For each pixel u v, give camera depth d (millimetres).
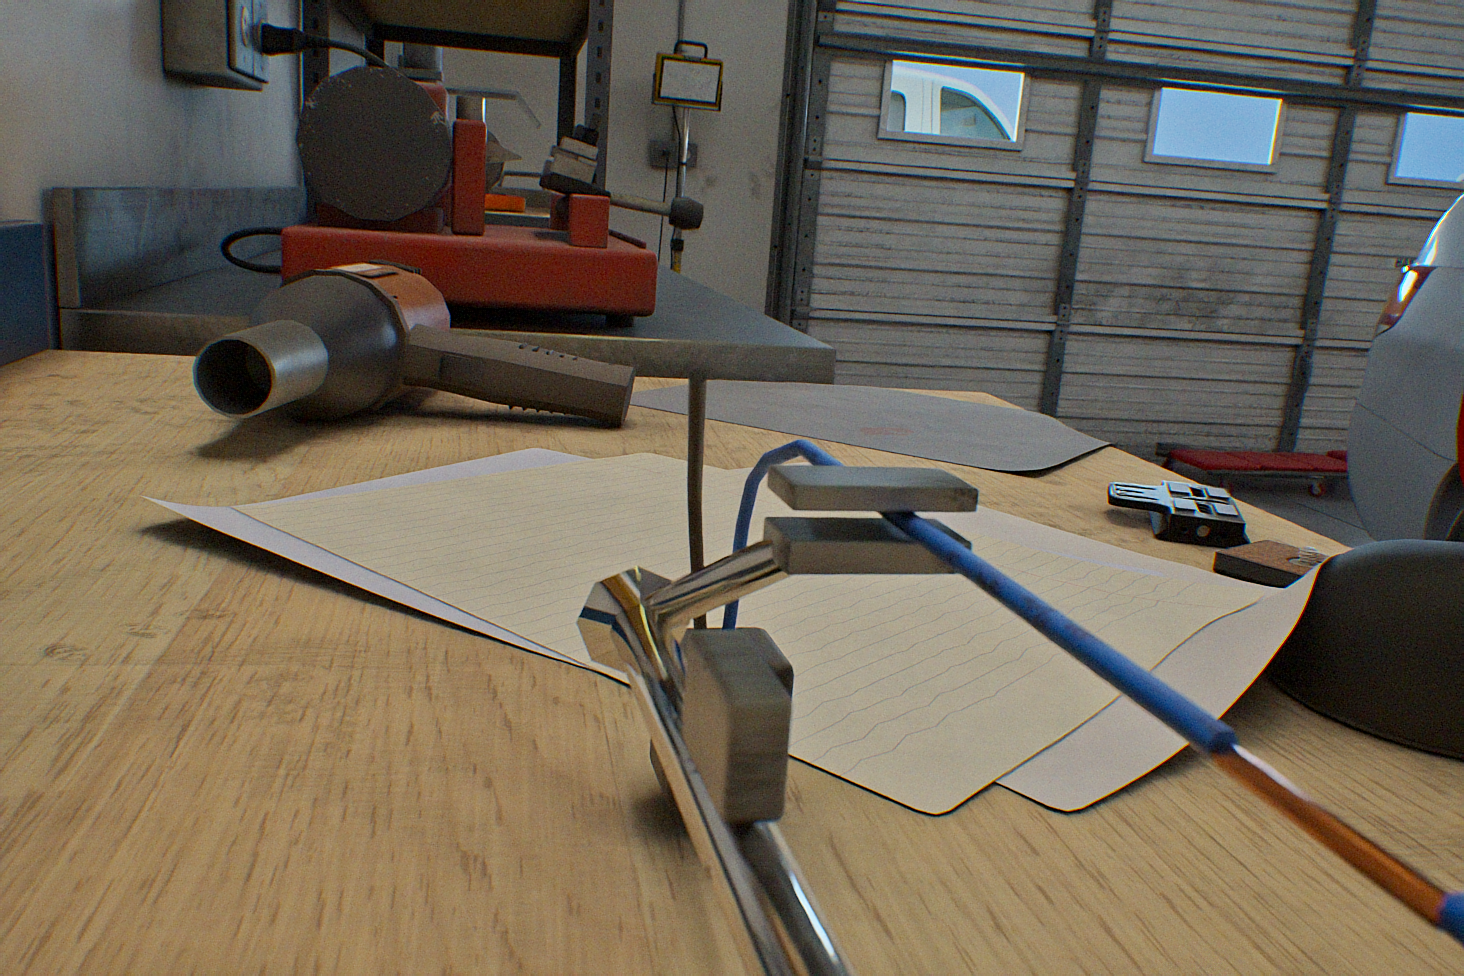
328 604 355
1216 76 5256
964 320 5316
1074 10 5122
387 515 448
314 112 891
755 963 92
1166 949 214
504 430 627
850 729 292
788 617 368
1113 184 5292
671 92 4545
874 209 5166
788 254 5055
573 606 364
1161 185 5334
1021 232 5319
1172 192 5351
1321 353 5733
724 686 106
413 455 555
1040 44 5132
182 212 1093
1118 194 5359
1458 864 252
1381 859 75
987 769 276
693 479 204
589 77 1904
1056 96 5197
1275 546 472
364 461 536
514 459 559
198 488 471
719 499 508
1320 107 5420
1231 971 209
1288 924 225
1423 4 5409
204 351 504
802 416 734
